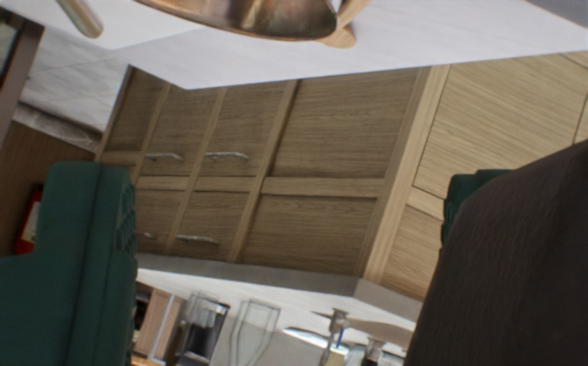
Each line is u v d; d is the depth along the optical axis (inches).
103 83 281.45
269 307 183.13
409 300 150.38
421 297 152.60
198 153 189.57
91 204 8.27
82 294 7.68
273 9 39.93
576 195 2.31
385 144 155.21
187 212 186.41
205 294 193.92
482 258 2.69
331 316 173.05
